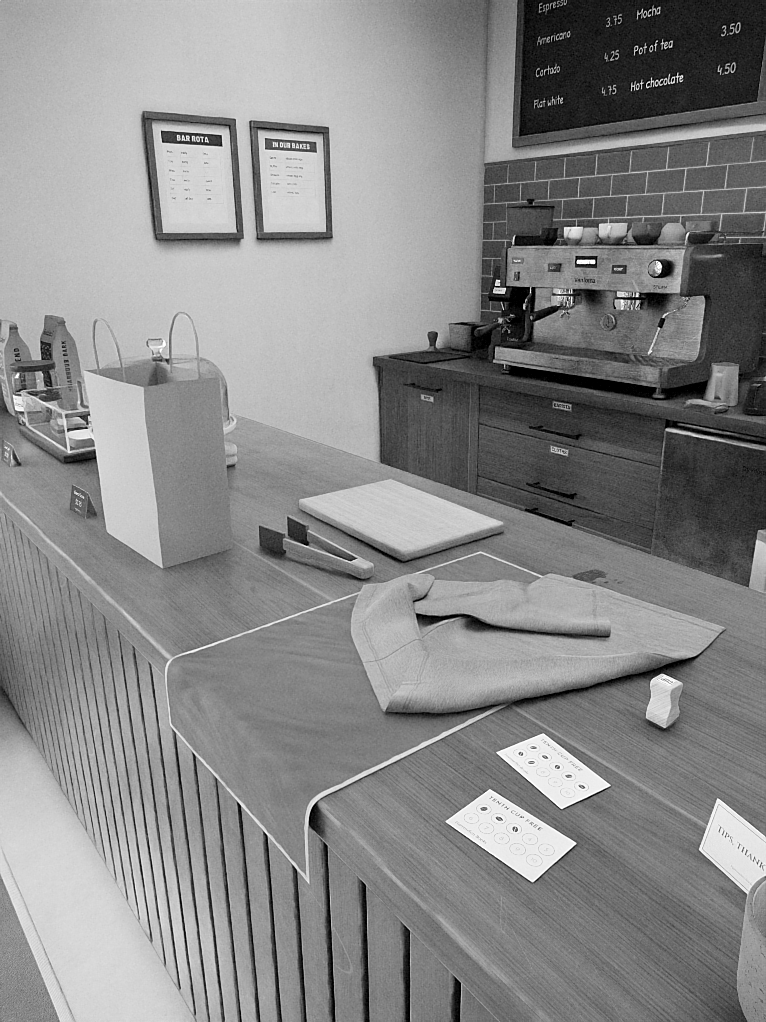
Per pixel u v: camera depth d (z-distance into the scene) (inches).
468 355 126.23
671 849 22.96
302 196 111.41
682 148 103.14
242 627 36.57
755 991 16.44
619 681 31.67
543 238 103.21
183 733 33.49
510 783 25.84
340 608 38.24
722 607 37.83
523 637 35.03
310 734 28.51
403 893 21.90
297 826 25.88
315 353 120.04
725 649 33.99
